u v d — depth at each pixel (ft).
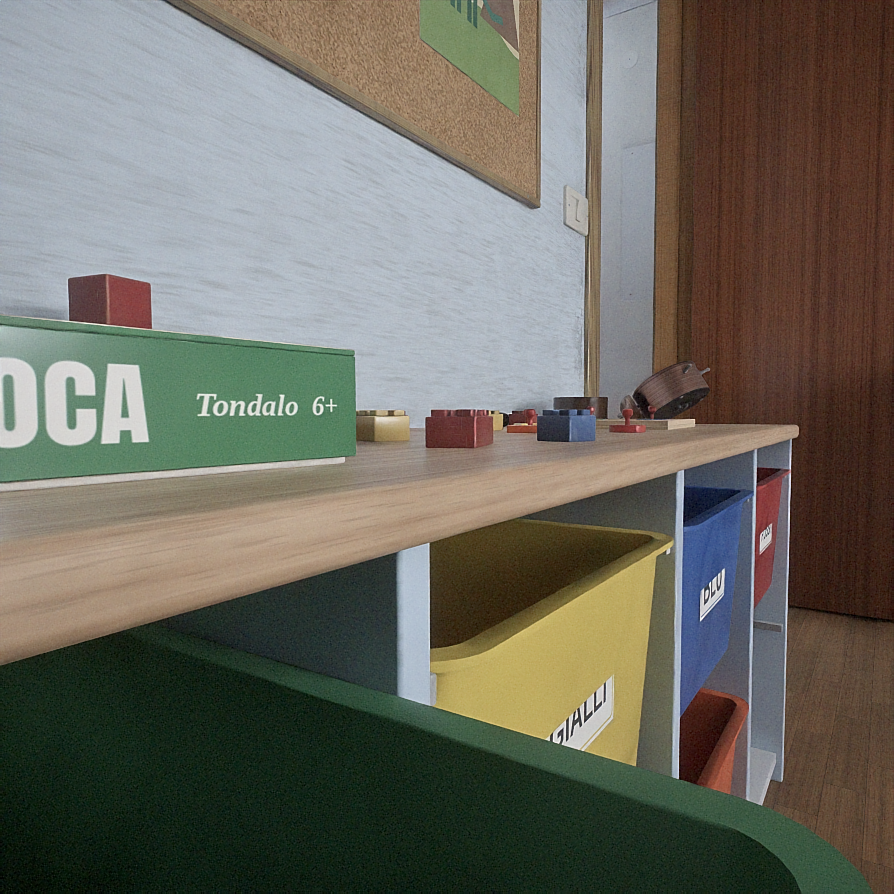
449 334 3.396
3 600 0.365
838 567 6.636
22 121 1.714
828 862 0.450
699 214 7.229
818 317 6.635
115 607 0.418
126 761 0.913
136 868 0.895
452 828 0.619
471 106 3.437
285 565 0.536
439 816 0.628
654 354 7.713
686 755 2.736
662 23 7.467
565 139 4.513
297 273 2.519
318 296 2.614
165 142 2.050
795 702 4.662
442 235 3.319
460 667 0.822
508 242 3.888
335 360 0.910
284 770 0.743
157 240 2.037
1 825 1.109
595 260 4.922
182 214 2.106
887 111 6.238
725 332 7.134
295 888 0.730
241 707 0.784
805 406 6.736
